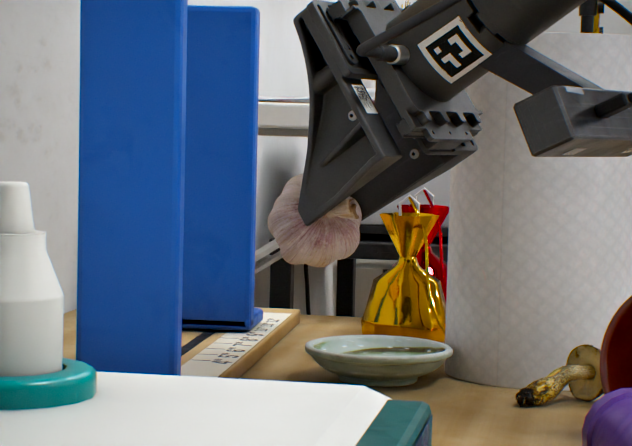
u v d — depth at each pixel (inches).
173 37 36.65
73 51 54.42
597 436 30.92
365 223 84.35
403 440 13.22
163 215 36.97
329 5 36.91
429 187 83.63
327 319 53.82
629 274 42.57
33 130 50.86
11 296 13.80
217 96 46.46
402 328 46.98
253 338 45.91
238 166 46.52
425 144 36.82
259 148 84.85
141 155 36.94
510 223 41.49
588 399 40.08
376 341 43.95
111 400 14.06
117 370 37.38
